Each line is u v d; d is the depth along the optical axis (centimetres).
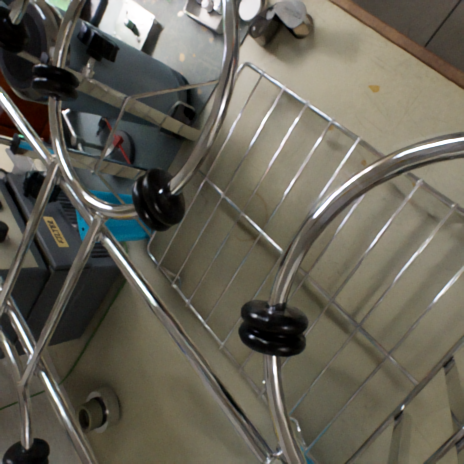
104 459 59.5
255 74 45.6
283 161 43.2
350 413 38.4
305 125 41.8
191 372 50.1
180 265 51.6
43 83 13.5
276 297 8.7
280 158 43.4
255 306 8.9
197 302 49.8
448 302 33.8
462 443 18.9
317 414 40.3
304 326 8.4
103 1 61.1
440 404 33.9
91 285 53.9
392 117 36.8
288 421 8.7
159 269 50.0
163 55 54.0
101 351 60.5
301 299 41.6
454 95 33.9
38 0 28.8
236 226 46.6
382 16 109.4
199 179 50.1
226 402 10.0
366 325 37.7
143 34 54.8
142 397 55.1
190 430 49.9
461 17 98.3
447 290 33.8
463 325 33.1
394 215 33.6
